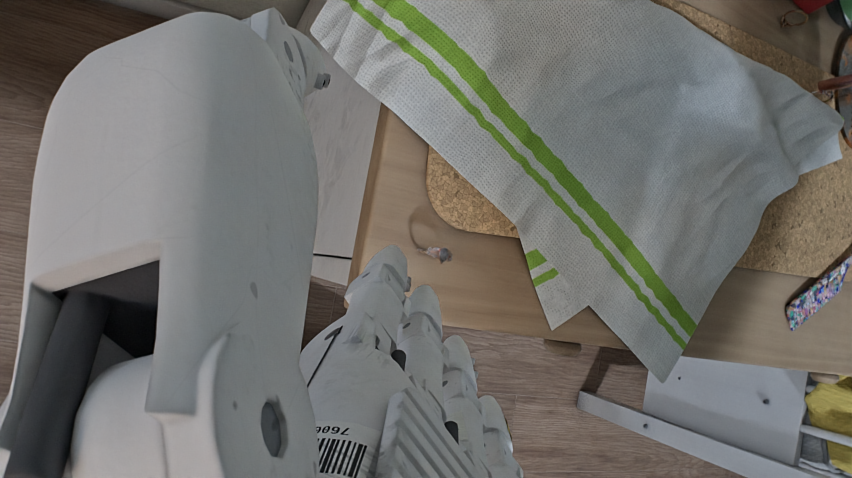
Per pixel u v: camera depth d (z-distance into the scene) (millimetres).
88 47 959
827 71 472
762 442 961
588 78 346
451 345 183
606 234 351
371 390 79
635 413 1228
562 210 337
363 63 311
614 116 355
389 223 297
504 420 176
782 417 937
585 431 1423
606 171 351
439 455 72
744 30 421
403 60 299
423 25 299
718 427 1052
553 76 334
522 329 331
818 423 886
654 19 342
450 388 153
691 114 380
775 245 429
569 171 339
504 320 326
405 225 301
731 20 415
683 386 1149
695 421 1104
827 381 637
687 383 1142
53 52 935
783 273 439
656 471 1532
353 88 440
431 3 298
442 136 305
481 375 1294
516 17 311
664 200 373
